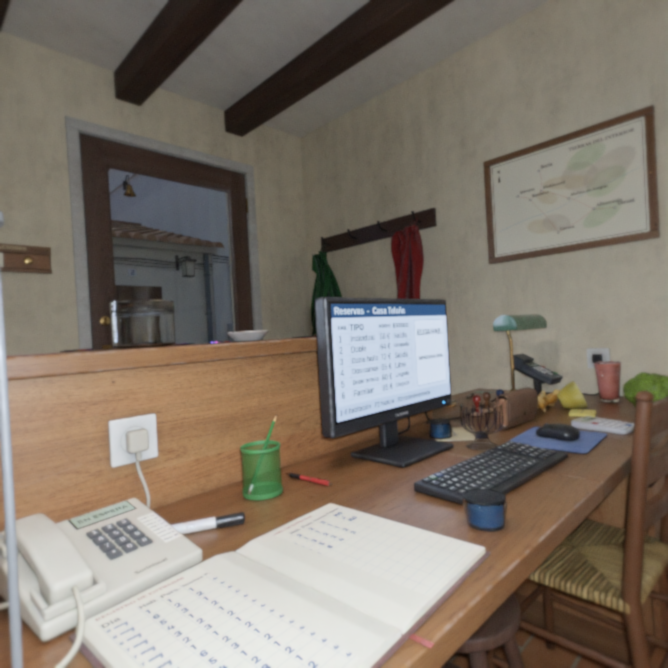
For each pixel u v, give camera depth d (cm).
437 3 176.2
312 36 210.3
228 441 98.7
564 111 193.7
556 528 70.0
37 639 49.9
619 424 126.9
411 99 249.1
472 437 126.4
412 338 119.7
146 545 63.5
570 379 196.4
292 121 292.0
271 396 107.3
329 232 299.9
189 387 92.8
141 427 84.7
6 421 32.1
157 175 243.4
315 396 117.1
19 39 201.8
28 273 200.5
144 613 50.8
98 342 219.2
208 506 85.8
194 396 93.5
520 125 207.3
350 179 284.2
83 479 78.5
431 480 87.1
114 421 81.5
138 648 45.0
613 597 100.3
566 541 126.9
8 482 32.1
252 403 103.4
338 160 291.0
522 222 206.8
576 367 194.4
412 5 176.4
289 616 48.7
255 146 289.2
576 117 190.5
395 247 242.7
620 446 110.6
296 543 66.2
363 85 254.1
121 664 43.5
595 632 145.2
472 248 226.4
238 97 259.5
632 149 175.7
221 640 45.5
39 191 204.7
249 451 87.6
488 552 62.2
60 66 212.7
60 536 57.5
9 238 196.3
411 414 118.5
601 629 143.9
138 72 208.7
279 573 58.7
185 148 253.5
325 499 85.9
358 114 277.0
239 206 278.9
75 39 204.4
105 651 45.5
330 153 295.9
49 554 54.4
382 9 184.8
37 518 61.9
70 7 185.5
